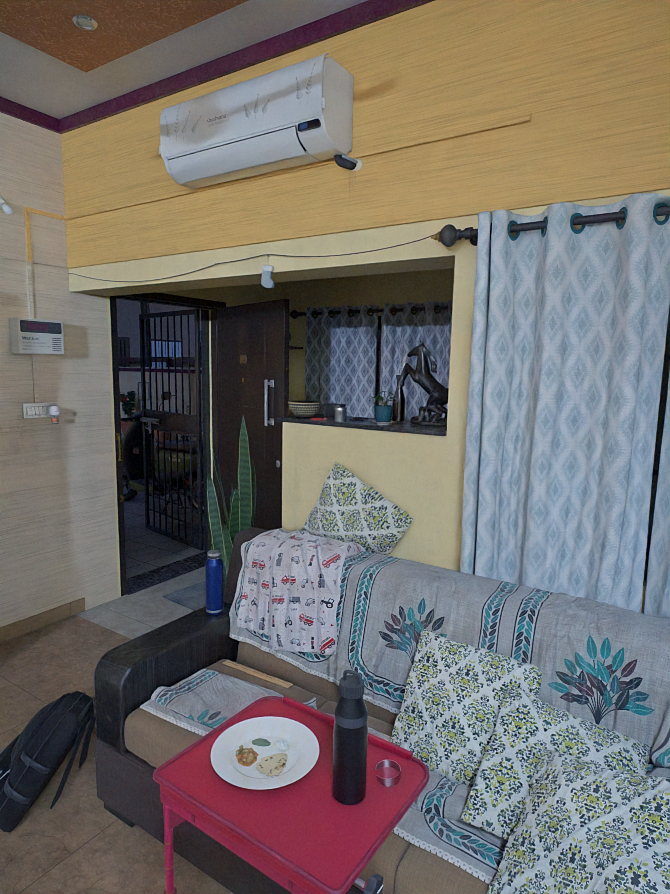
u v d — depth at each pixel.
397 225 2.164
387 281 4.406
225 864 1.669
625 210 1.653
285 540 2.269
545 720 1.513
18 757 1.846
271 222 2.473
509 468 1.982
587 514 1.842
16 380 3.150
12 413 3.150
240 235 2.577
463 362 2.081
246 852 1.127
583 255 1.766
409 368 2.365
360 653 1.957
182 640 2.079
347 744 1.159
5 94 2.890
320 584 2.056
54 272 3.271
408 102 2.073
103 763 1.973
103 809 2.031
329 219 2.311
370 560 2.113
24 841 1.889
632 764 1.429
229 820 1.138
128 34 2.319
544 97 1.823
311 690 2.072
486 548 1.980
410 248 2.146
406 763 1.312
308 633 2.071
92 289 3.238
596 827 1.185
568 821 1.227
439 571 2.000
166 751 1.765
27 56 2.524
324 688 2.047
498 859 1.332
